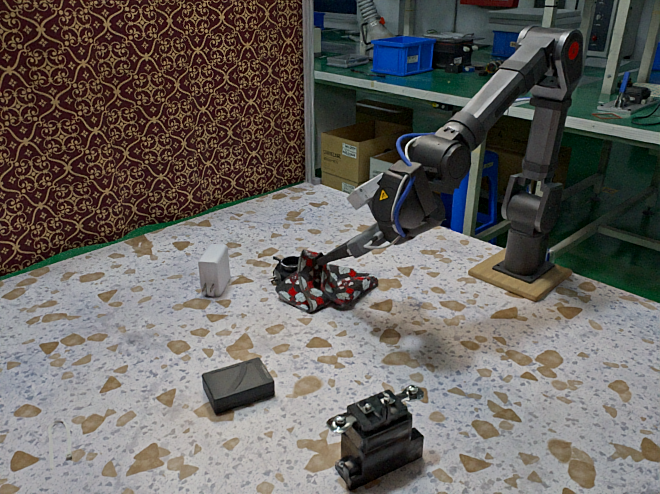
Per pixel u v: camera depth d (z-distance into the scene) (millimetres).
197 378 836
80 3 1061
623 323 966
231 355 885
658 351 897
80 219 1196
